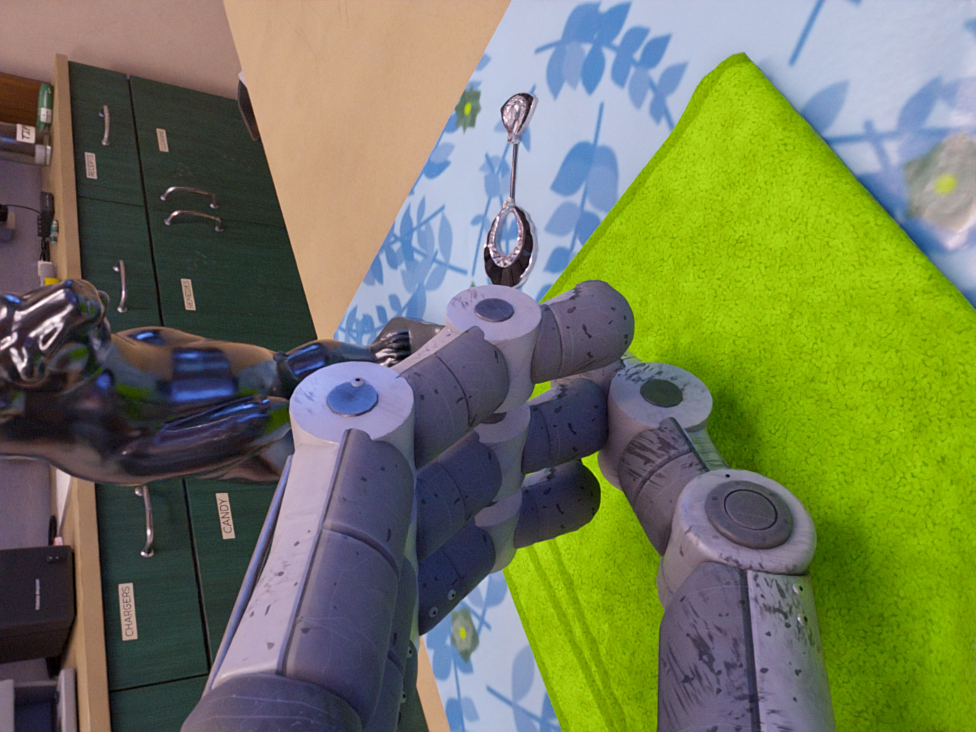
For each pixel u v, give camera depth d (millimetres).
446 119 362
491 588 310
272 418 292
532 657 287
